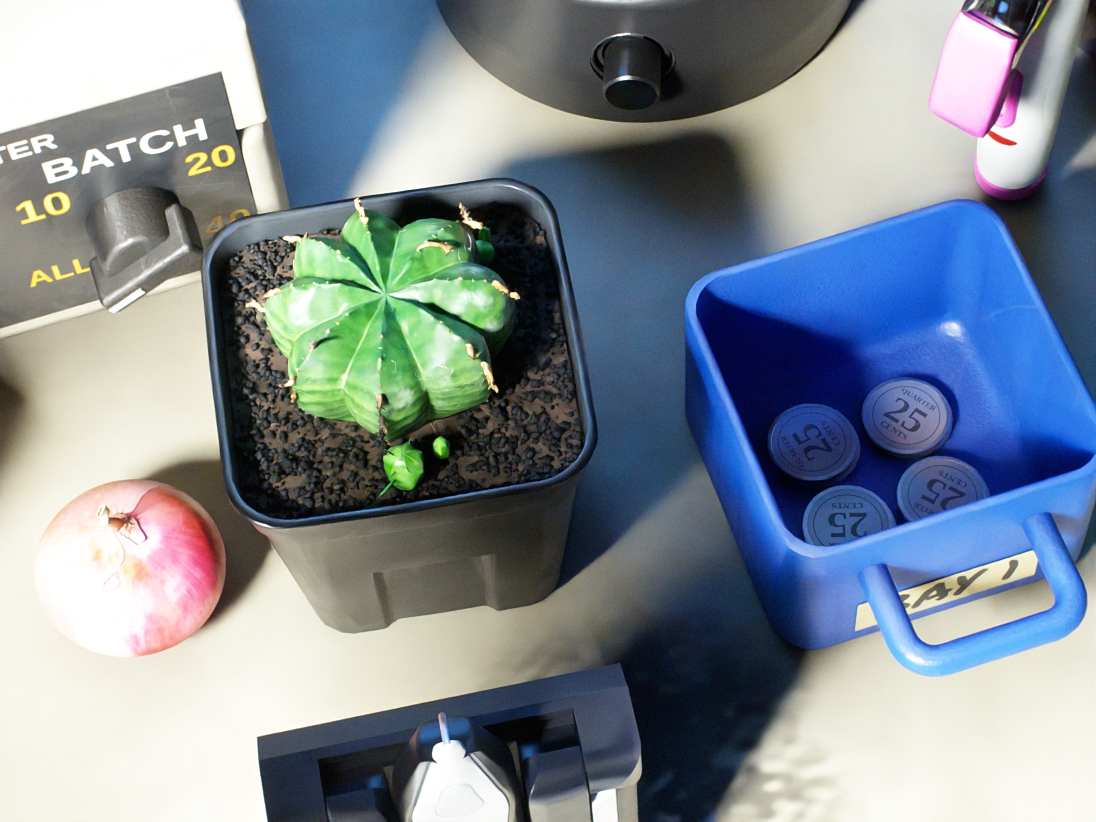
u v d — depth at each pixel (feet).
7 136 2.261
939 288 2.478
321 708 2.379
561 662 2.390
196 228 2.375
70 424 2.528
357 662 2.399
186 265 2.369
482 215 2.298
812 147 2.642
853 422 2.483
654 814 2.315
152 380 2.547
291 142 2.671
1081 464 2.321
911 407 2.471
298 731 1.940
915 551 2.250
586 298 2.570
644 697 2.368
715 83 2.604
